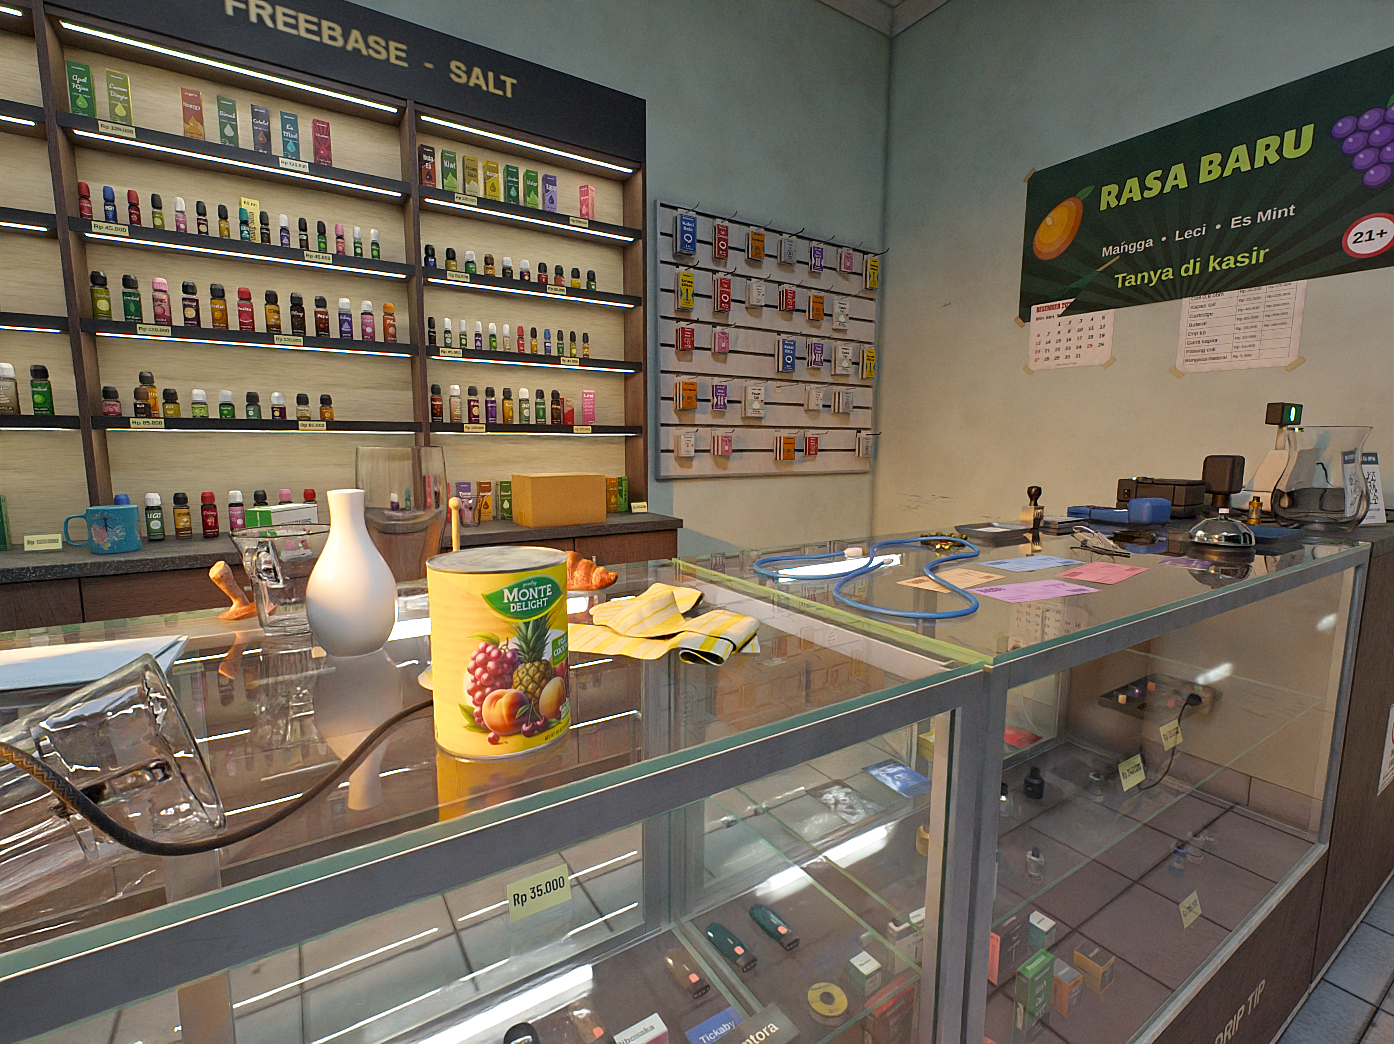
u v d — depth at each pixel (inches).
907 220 114.55
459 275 74.33
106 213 58.45
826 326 112.82
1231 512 58.03
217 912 9.51
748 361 104.49
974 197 103.51
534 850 12.19
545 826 12.26
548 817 12.27
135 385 64.24
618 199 89.70
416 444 78.04
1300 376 72.02
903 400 117.82
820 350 109.36
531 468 87.15
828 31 107.06
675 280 94.56
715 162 98.10
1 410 56.23
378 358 75.69
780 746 15.41
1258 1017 41.10
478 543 69.17
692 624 20.66
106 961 8.85
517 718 13.47
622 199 90.02
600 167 84.86
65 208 56.10
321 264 67.48
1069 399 93.16
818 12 105.52
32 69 58.07
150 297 64.13
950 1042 21.09
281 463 71.61
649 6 89.65
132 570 53.83
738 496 107.47
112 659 18.28
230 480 69.27
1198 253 79.09
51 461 61.54
